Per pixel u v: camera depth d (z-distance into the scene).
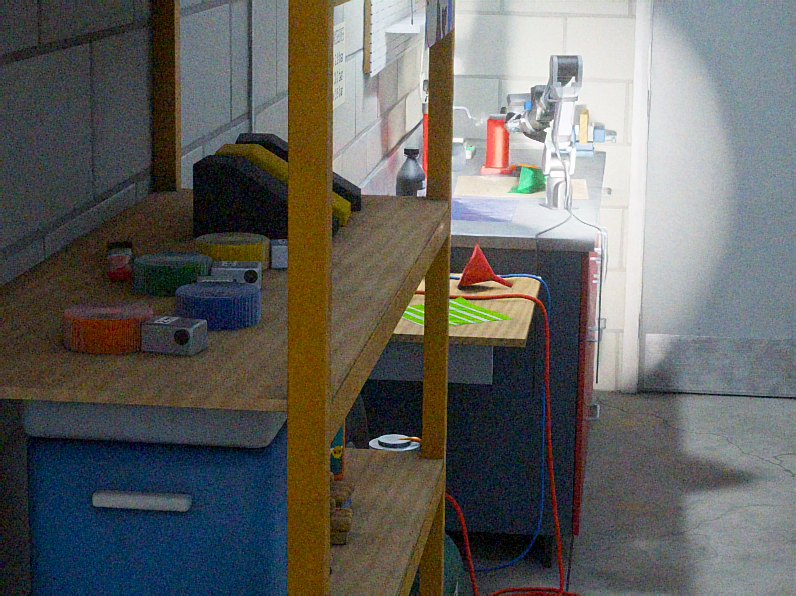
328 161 1.698
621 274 6.894
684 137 6.766
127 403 1.760
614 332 6.941
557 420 5.070
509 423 5.087
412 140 6.204
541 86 5.601
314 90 1.677
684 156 6.780
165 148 2.902
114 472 1.945
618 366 6.965
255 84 3.690
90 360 1.873
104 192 2.653
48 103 2.383
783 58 6.668
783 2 6.629
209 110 3.298
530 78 6.789
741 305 6.865
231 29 3.450
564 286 4.993
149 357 1.888
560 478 5.102
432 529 2.976
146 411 1.927
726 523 5.541
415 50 6.373
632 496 5.777
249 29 3.593
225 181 2.501
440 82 2.831
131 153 2.789
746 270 6.837
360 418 3.425
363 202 2.837
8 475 2.282
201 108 3.236
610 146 6.803
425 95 6.744
